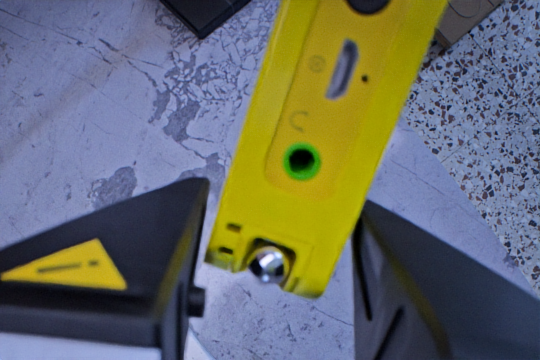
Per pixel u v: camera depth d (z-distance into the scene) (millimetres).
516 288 62
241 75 298
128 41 306
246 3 288
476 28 984
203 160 309
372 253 77
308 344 314
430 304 54
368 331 76
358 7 53
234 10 287
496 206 1034
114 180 320
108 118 315
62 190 326
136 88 310
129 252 60
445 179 286
